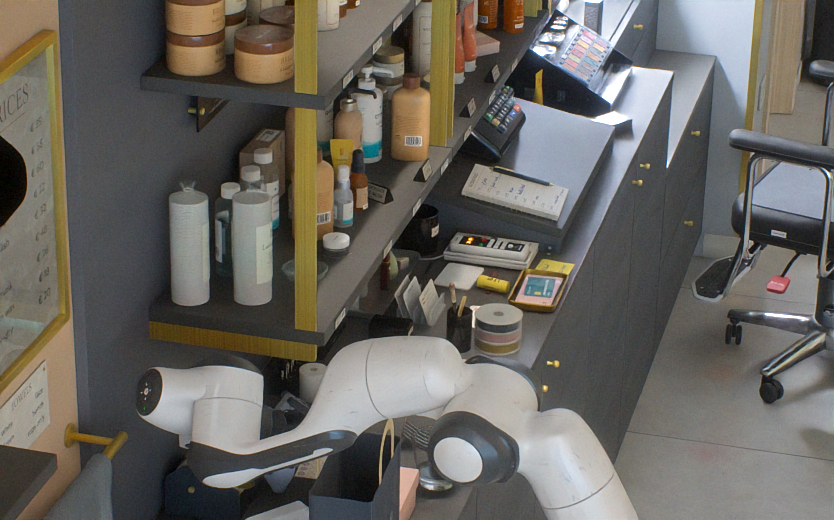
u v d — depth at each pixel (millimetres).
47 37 2822
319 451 2990
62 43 2910
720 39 6317
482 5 4524
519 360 4000
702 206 6499
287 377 3858
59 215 2944
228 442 3029
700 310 6269
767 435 5611
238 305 3336
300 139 3139
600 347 4809
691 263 6560
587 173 4670
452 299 3957
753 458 5502
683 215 6044
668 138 5504
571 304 4341
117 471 3282
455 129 4021
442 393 2903
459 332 4000
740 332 6043
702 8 6293
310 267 3220
